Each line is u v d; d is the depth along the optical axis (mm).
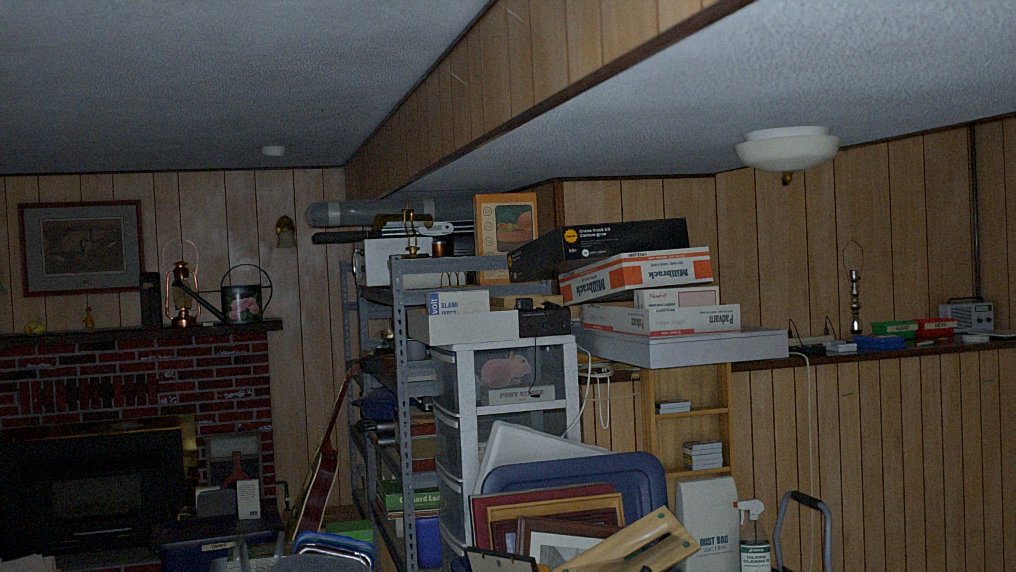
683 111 2070
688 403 3229
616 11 1541
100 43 2513
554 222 3734
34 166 5196
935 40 1434
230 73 2989
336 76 3123
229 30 2448
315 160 5603
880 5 1203
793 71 1645
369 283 3908
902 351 3572
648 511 3151
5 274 5493
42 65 2736
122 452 5542
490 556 2634
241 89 3266
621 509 2958
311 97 3491
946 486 3644
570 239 3013
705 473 3249
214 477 5648
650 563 2722
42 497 5408
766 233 3936
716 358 2873
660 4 1379
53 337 5355
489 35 2332
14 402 5418
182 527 4628
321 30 2498
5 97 3187
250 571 3722
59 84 3020
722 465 3294
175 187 5720
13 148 4439
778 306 3955
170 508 5613
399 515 3639
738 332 2946
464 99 2632
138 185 5668
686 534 2770
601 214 3756
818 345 3631
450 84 2799
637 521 2851
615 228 3063
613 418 3300
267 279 5862
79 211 5573
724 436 3302
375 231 4091
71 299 5584
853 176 4035
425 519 3631
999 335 3765
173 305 5727
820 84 1793
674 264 3021
